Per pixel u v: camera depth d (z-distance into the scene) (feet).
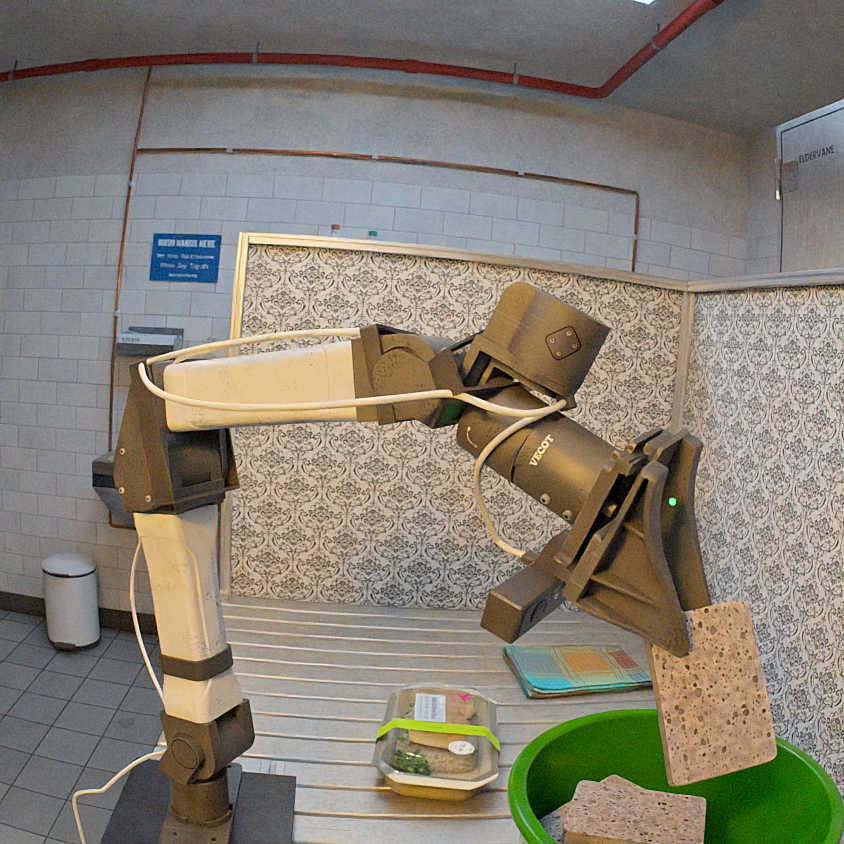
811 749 2.766
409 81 8.929
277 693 3.375
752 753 1.209
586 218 9.410
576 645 4.304
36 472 9.316
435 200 9.221
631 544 1.343
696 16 5.309
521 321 1.495
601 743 1.878
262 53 7.797
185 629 1.951
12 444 9.222
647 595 1.345
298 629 4.195
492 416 1.514
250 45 7.951
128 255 8.986
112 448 9.366
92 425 9.293
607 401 4.657
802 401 3.255
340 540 4.628
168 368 1.845
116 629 9.755
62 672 8.150
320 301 4.385
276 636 4.056
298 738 3.006
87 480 9.400
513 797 1.482
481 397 1.537
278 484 4.534
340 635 4.177
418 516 4.652
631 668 3.852
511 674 3.832
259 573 4.611
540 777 1.724
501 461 1.514
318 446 4.522
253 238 4.236
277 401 1.738
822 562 2.970
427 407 1.526
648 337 4.618
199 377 1.820
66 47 7.376
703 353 4.401
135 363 1.807
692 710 1.283
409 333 1.721
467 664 3.928
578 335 1.433
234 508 4.530
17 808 5.242
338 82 8.855
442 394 1.457
